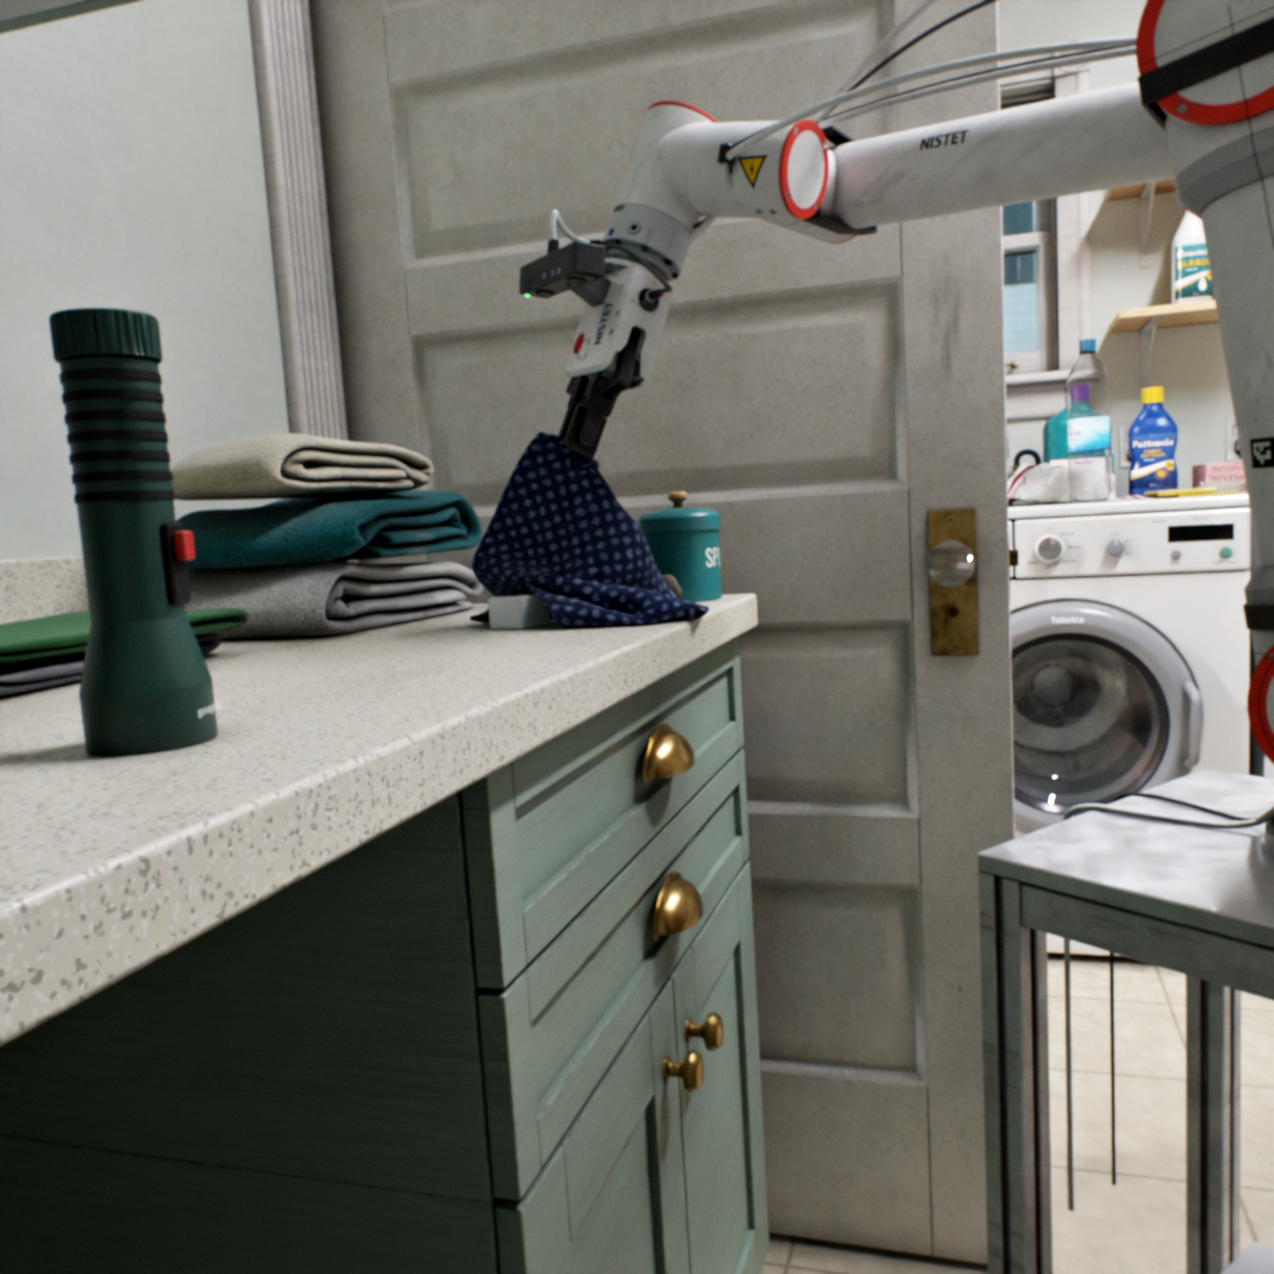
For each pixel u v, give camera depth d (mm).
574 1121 751
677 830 999
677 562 1172
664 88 1361
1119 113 857
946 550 1324
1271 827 865
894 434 1339
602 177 1400
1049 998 2199
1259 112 664
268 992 686
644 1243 906
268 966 683
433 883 642
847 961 1438
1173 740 2198
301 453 1045
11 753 521
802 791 1431
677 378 1405
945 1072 1413
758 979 1479
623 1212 857
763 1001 1481
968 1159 1419
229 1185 716
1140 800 1042
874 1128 1452
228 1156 713
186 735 508
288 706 616
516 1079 653
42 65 1074
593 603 982
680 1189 982
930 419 1313
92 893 323
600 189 1403
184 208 1262
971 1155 1417
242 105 1366
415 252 1499
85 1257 761
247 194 1371
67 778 455
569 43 1386
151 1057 720
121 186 1170
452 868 637
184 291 1259
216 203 1315
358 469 1104
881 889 1415
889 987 1426
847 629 1385
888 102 923
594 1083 780
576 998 771
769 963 1471
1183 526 2176
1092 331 2937
